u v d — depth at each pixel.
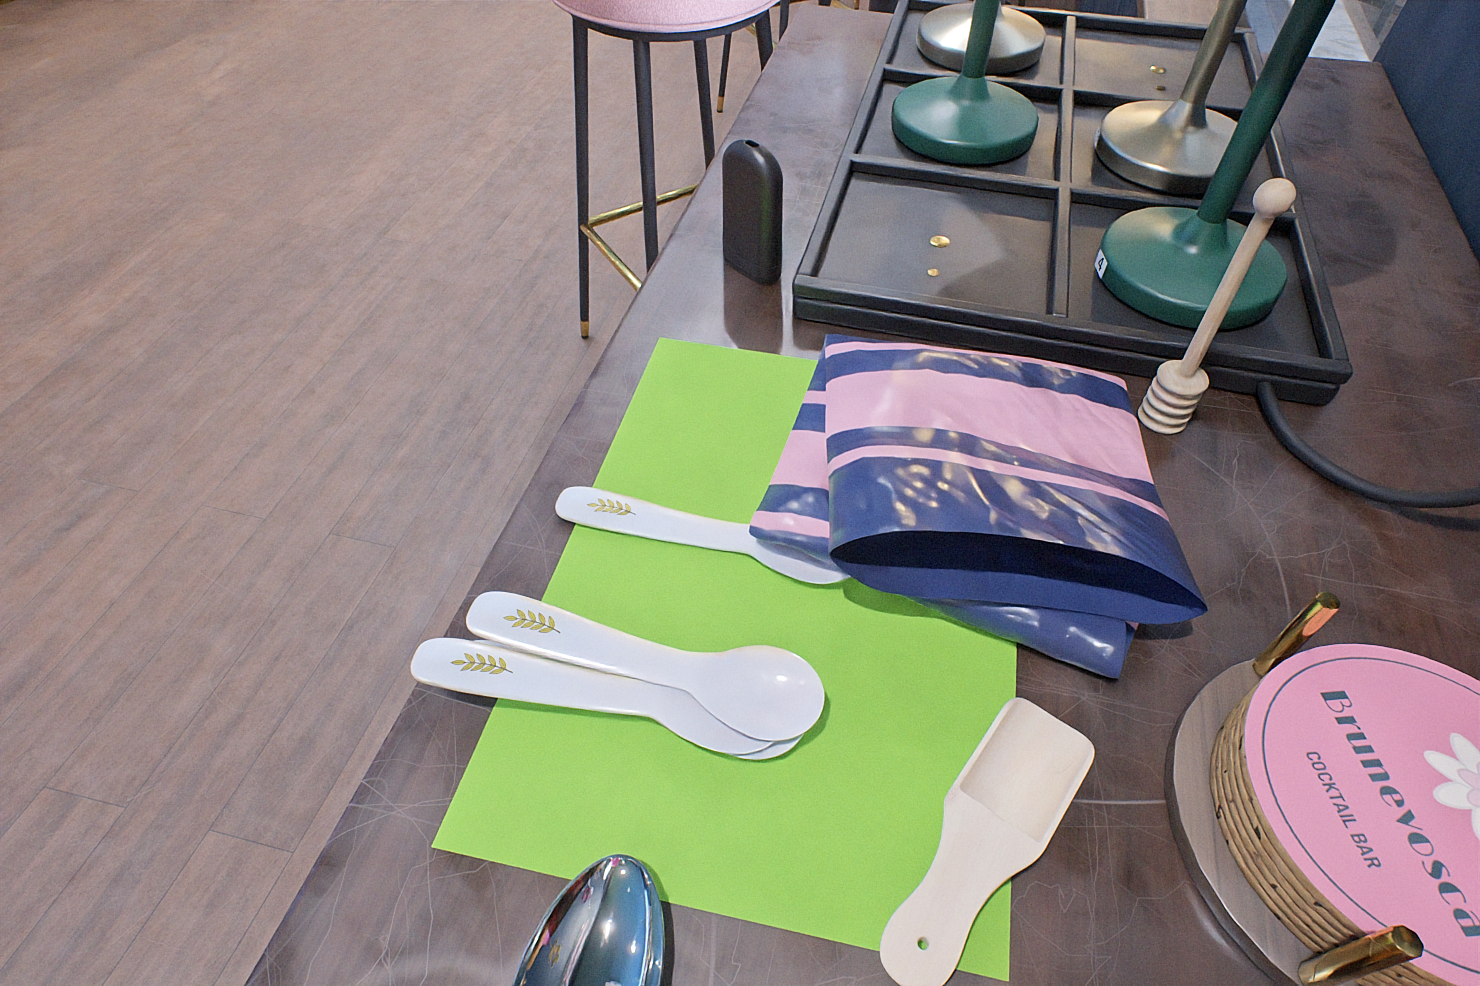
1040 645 0.283
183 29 2.729
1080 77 0.547
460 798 0.258
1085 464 0.330
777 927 0.236
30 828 1.133
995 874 0.232
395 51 2.660
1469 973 0.203
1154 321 0.387
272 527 1.454
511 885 0.242
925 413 0.329
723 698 0.268
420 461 1.555
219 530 1.449
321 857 0.247
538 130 2.350
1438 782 0.232
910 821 0.255
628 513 0.324
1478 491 0.307
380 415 1.630
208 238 2.000
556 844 0.249
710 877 0.244
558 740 0.270
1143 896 0.242
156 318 1.809
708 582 0.309
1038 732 0.271
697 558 0.316
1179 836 0.249
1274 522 0.330
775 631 0.297
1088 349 0.378
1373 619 0.302
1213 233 0.380
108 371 1.701
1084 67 0.557
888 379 0.344
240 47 2.657
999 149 0.466
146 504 1.484
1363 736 0.240
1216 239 0.381
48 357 1.725
